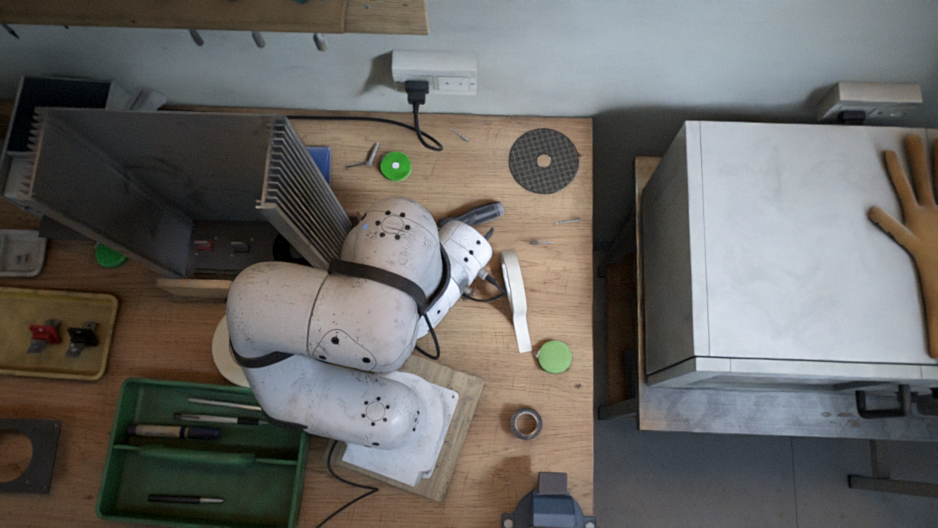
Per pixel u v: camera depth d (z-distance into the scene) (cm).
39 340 105.6
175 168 86.3
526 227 112.6
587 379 106.7
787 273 95.2
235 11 76.1
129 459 103.9
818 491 183.6
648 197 123.1
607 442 186.8
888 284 94.7
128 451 104.0
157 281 101.7
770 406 120.3
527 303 109.6
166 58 104.5
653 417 119.9
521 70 104.1
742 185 98.3
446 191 114.1
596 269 198.3
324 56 102.3
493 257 111.4
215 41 99.4
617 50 97.9
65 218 74.6
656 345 113.5
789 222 96.9
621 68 102.5
